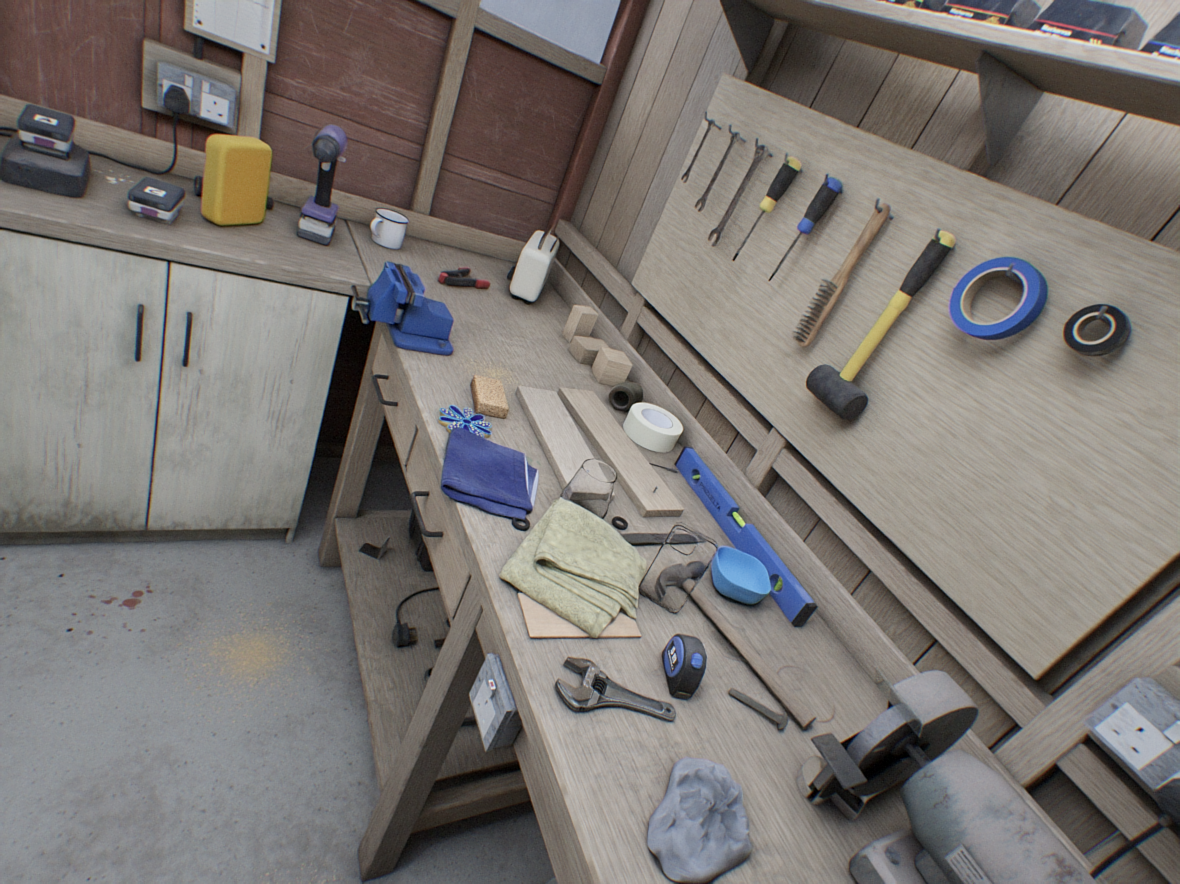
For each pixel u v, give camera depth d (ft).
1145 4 3.068
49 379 4.858
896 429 3.636
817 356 4.102
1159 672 2.719
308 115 5.813
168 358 5.079
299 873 4.518
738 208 4.781
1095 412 2.907
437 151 6.264
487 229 7.044
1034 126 3.391
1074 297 3.004
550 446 4.211
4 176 4.394
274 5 5.204
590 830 2.353
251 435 5.724
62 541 5.792
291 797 4.855
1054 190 3.290
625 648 3.114
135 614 5.526
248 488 6.028
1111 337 2.768
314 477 7.580
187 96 5.205
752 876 2.460
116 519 5.710
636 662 3.069
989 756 3.163
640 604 3.407
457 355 4.888
